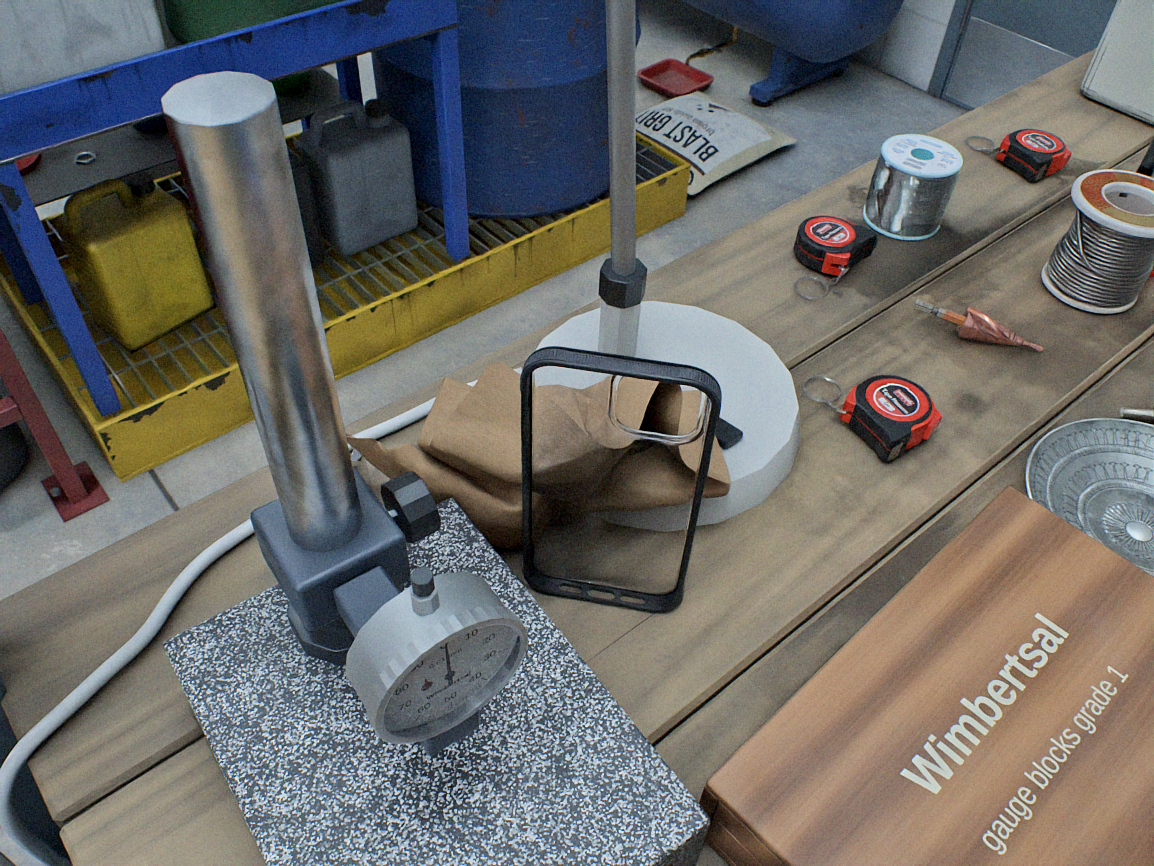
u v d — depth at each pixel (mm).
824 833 368
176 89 252
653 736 448
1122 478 560
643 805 374
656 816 371
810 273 702
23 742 428
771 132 2497
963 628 434
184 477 1694
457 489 477
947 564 459
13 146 1258
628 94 467
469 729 342
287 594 385
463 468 475
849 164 2505
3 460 1634
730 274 699
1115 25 856
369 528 380
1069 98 910
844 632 489
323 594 369
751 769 385
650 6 3179
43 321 1959
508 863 357
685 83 2788
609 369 378
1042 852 365
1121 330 666
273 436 325
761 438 549
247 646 418
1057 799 379
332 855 357
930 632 432
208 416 1718
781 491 554
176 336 1778
